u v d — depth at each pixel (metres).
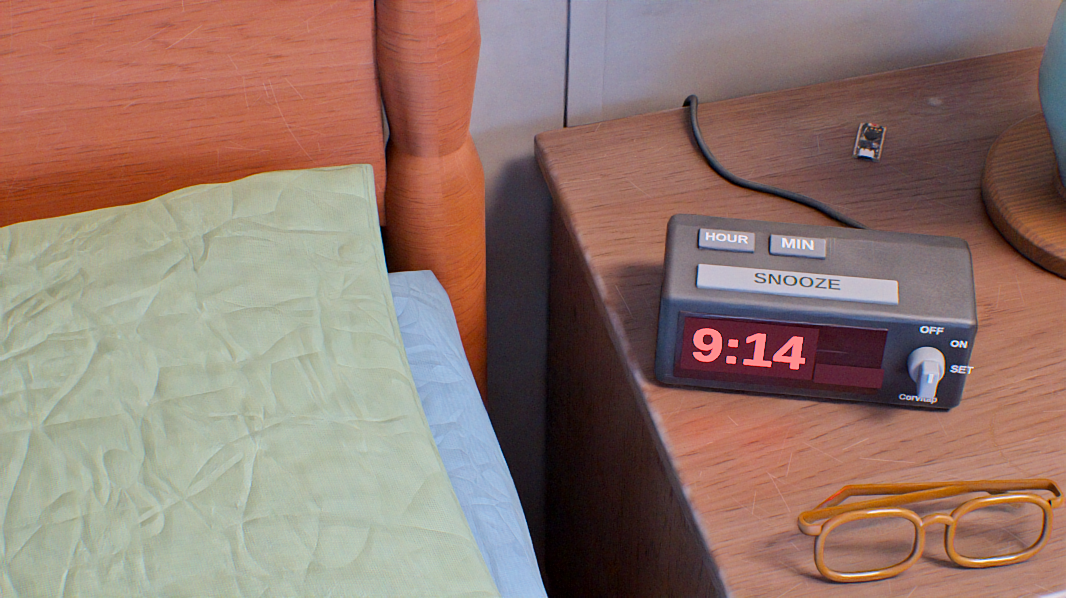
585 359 1.133
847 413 0.936
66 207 0.979
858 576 0.857
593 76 1.099
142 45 0.917
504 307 1.231
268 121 0.976
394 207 1.038
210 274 0.848
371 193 0.958
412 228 1.042
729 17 1.099
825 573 0.853
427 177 1.018
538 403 1.316
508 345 1.260
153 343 0.799
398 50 0.950
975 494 0.899
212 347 0.804
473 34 0.961
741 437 0.924
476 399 0.986
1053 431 0.928
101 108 0.938
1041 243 1.004
